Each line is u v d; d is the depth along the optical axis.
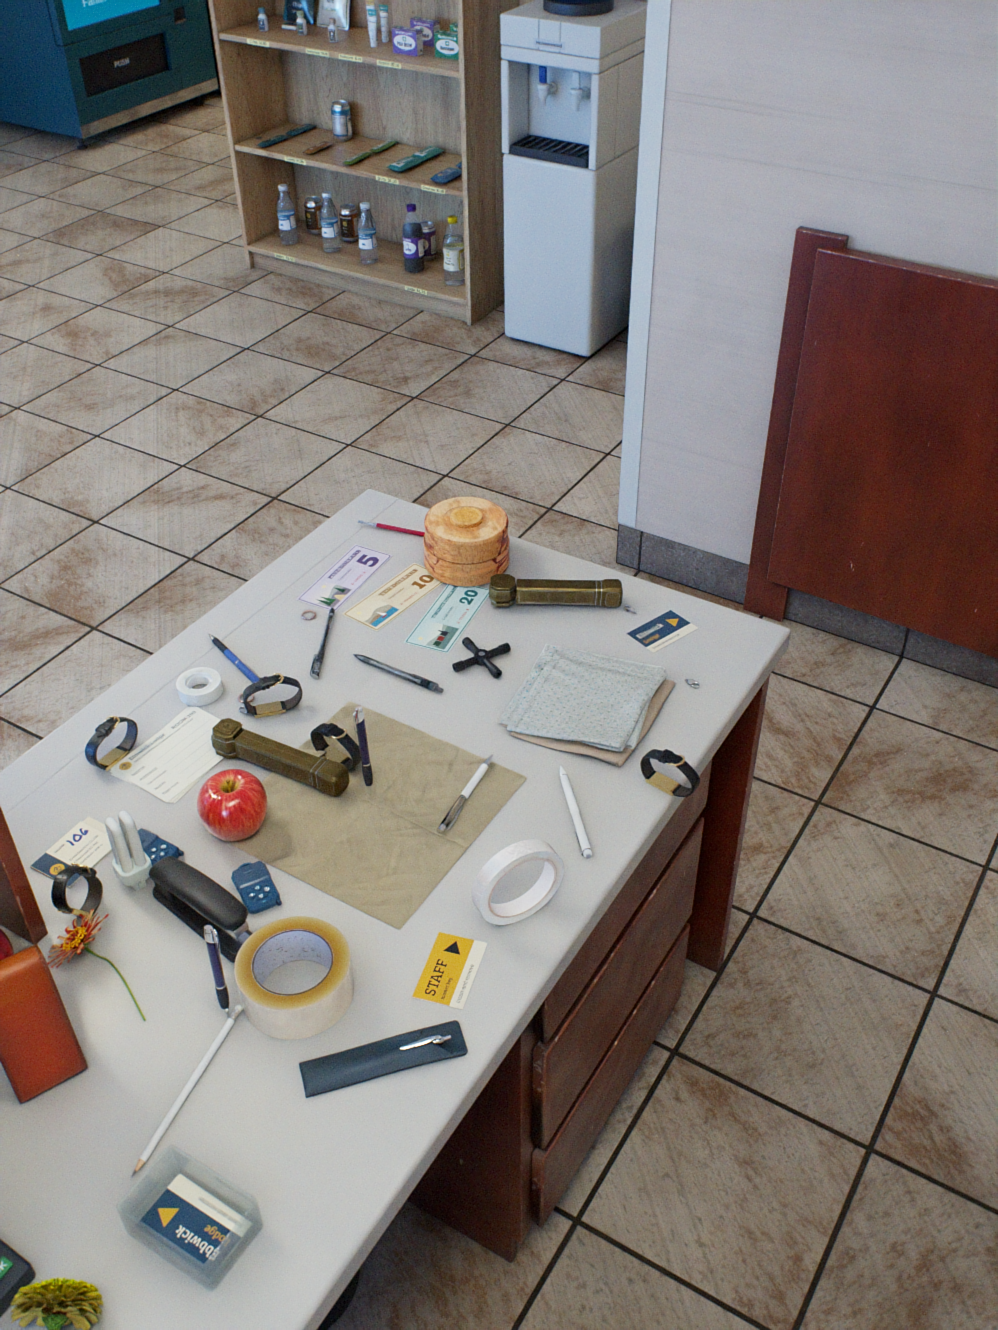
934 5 2.114
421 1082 1.194
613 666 1.655
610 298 4.010
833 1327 1.747
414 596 1.788
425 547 1.807
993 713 2.723
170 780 1.505
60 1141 1.150
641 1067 2.063
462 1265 1.817
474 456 3.579
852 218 2.384
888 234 2.365
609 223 3.830
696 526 2.980
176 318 4.306
